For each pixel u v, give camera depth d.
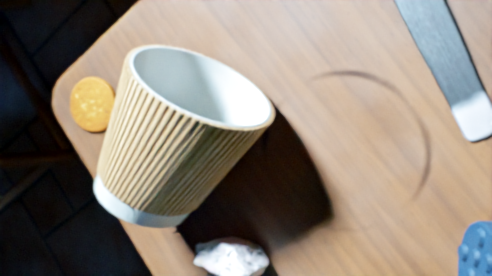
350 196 0.434
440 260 0.408
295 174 0.453
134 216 0.441
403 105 0.411
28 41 1.623
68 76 0.552
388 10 0.410
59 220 1.627
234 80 0.465
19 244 1.708
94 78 0.532
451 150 0.399
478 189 0.393
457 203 0.400
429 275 0.413
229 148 0.404
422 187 0.410
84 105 0.540
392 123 0.416
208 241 0.495
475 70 0.385
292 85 0.448
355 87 0.426
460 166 0.397
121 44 0.520
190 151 0.397
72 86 0.551
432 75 0.398
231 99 0.469
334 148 0.437
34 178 1.415
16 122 1.671
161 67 0.456
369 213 0.429
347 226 0.437
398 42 0.409
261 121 0.433
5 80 1.677
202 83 0.472
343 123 0.432
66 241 1.621
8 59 1.457
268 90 0.458
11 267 1.731
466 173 0.396
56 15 1.568
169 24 0.495
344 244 0.440
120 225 1.529
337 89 0.432
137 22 0.510
